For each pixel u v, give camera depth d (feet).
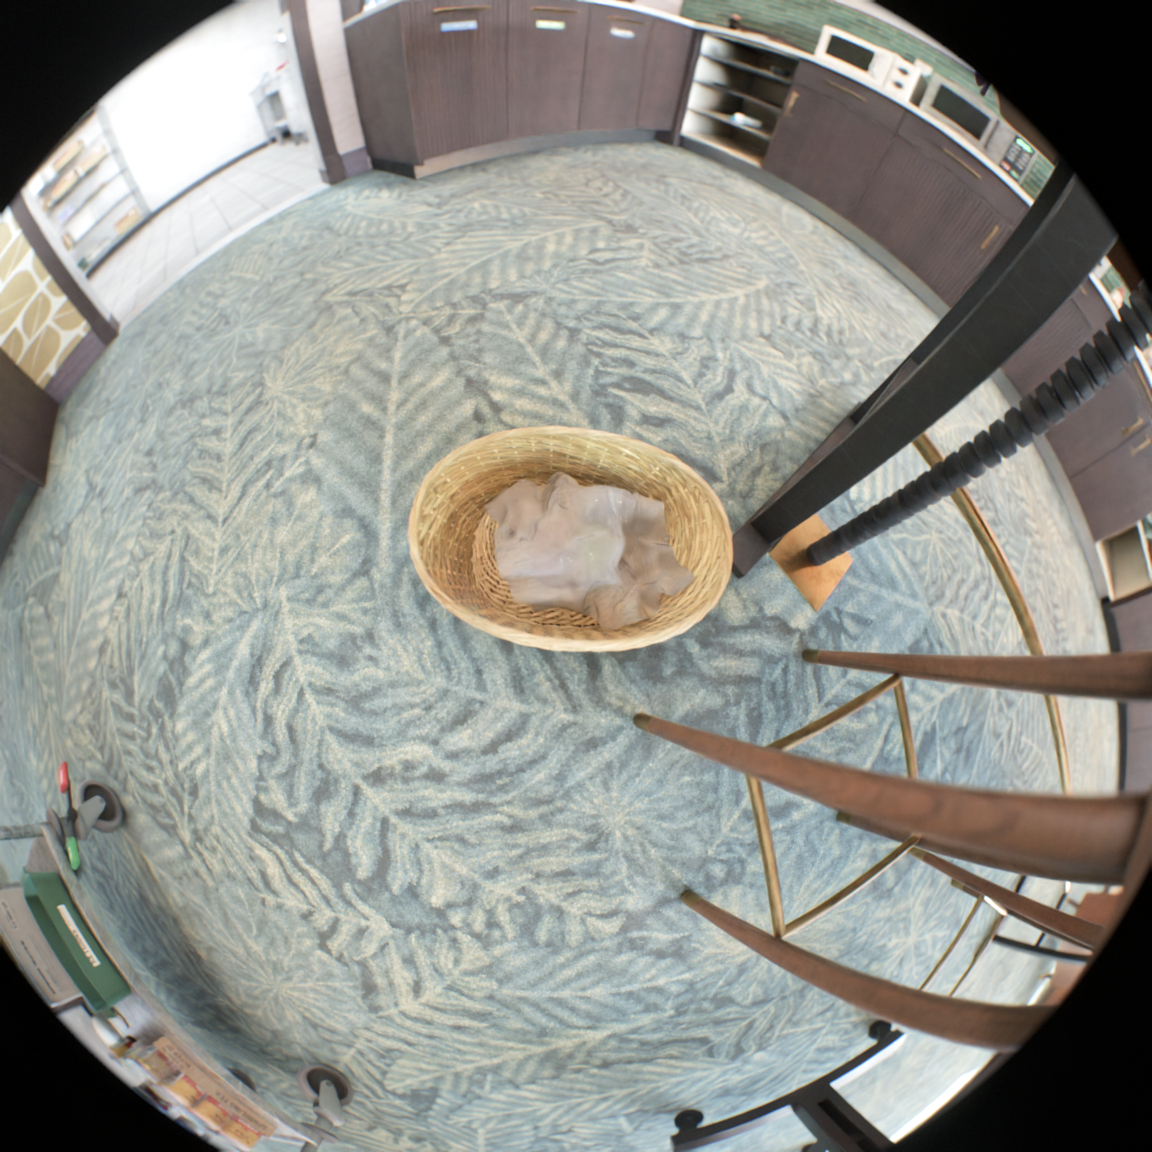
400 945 1.392
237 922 1.288
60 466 2.036
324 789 1.605
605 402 2.234
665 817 1.655
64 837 0.680
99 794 1.218
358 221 2.920
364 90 1.975
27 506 1.861
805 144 2.621
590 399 2.235
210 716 1.640
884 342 2.766
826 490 1.416
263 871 1.430
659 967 1.407
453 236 2.756
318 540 1.936
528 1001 1.326
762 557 2.020
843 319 2.774
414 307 2.438
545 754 1.720
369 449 2.091
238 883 1.379
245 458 2.060
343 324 2.390
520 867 1.566
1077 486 2.208
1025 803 0.229
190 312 2.571
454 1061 1.123
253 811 1.526
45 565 1.743
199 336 2.431
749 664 1.864
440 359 2.288
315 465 2.055
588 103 2.929
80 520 1.888
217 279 2.734
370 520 1.977
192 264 2.946
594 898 1.531
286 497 1.996
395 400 2.189
